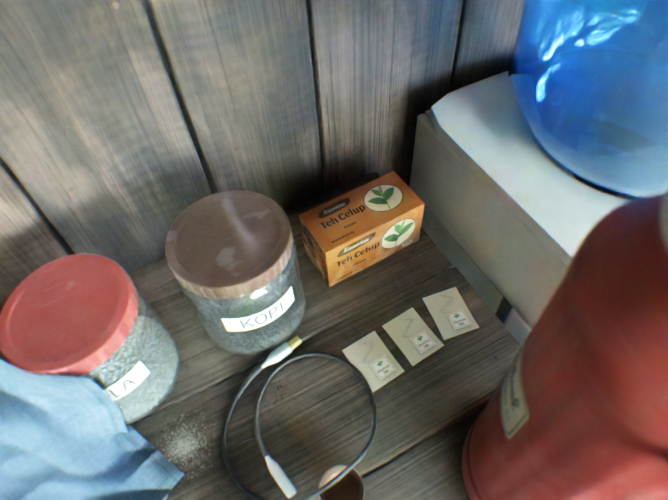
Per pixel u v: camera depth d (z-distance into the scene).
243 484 0.428
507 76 0.574
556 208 0.445
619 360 0.176
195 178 0.526
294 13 0.445
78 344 0.369
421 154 0.587
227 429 0.461
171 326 0.529
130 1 0.369
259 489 0.428
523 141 0.494
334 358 0.497
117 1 0.364
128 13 0.375
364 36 0.500
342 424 0.460
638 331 0.172
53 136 0.416
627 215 0.203
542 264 0.459
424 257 0.574
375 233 0.523
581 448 0.222
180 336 0.521
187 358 0.506
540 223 0.440
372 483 0.428
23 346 0.369
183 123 0.471
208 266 0.410
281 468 0.439
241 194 0.458
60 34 0.361
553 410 0.235
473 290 0.545
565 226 0.434
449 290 0.542
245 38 0.439
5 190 0.429
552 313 0.235
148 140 0.466
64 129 0.416
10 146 0.403
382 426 0.458
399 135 0.637
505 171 0.477
